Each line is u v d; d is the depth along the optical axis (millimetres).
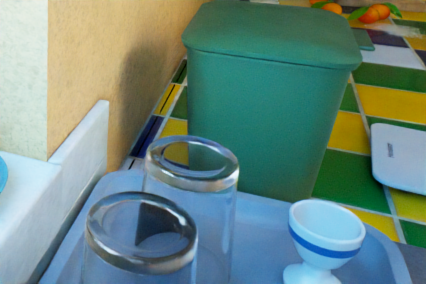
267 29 552
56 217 407
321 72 488
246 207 461
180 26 965
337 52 488
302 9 638
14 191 368
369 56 1041
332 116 510
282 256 417
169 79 928
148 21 698
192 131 576
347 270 403
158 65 810
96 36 491
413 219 548
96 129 487
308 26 565
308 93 500
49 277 370
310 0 1438
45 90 394
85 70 474
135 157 665
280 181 544
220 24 569
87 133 462
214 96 541
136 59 662
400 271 378
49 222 394
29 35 387
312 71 491
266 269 403
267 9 635
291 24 572
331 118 510
